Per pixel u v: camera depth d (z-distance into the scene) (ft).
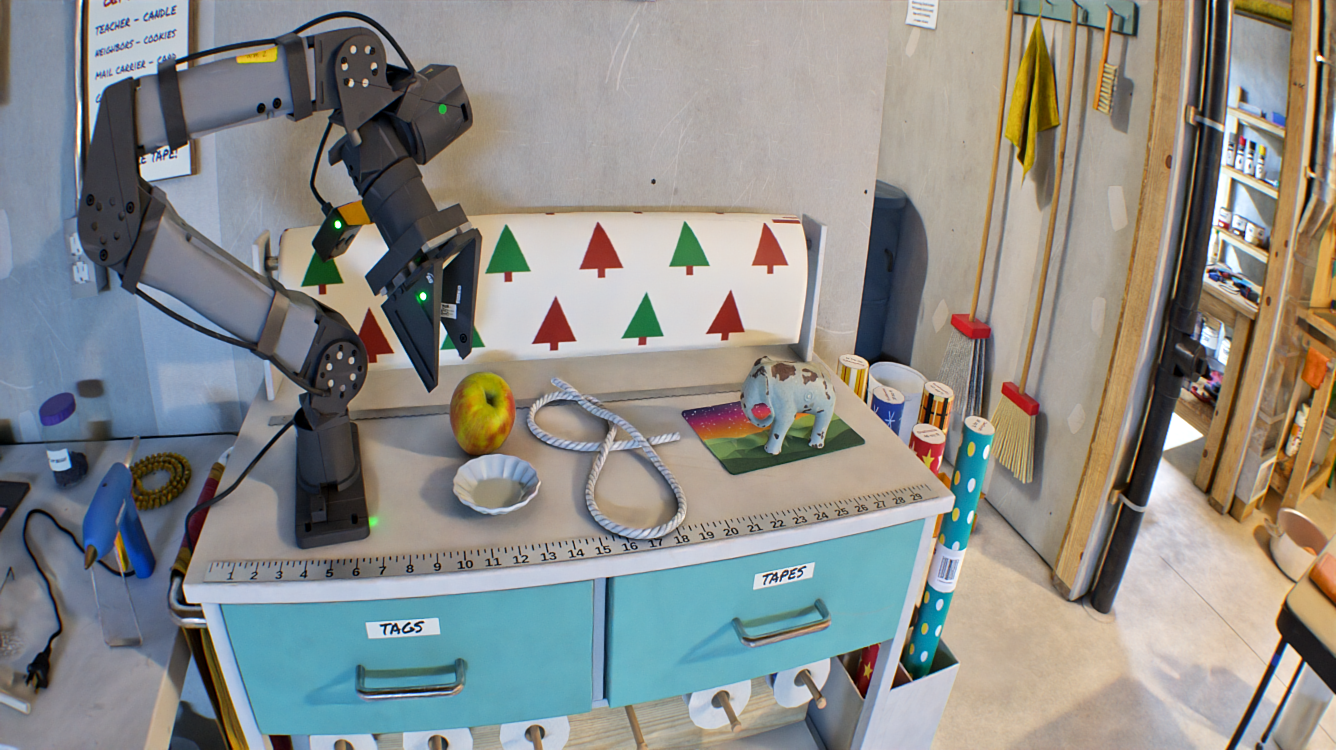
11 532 2.124
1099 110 5.640
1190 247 4.892
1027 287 7.178
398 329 1.953
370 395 2.693
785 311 3.086
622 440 2.578
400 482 2.218
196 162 2.755
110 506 1.859
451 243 1.966
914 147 9.101
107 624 1.932
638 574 2.084
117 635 1.908
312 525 1.907
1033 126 6.511
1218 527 7.450
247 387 3.203
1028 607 6.352
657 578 2.109
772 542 2.175
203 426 3.175
